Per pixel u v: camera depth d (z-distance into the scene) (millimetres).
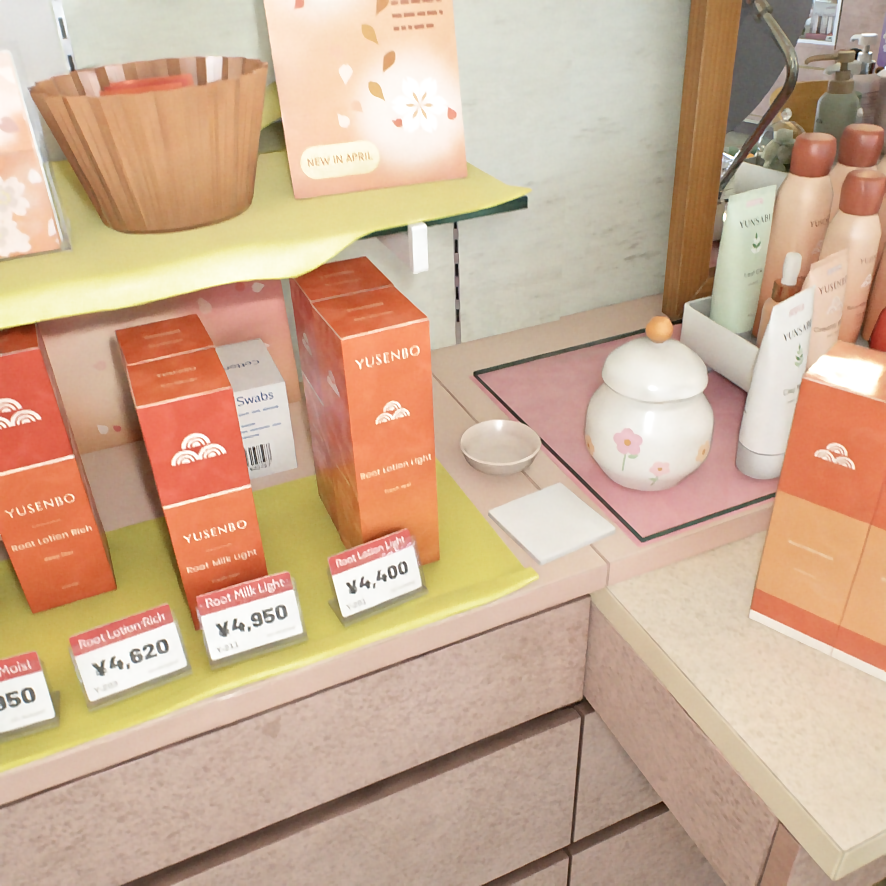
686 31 859
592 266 956
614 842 881
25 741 515
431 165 566
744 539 682
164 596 614
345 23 525
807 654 583
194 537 546
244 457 530
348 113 541
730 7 792
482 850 783
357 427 545
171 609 603
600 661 683
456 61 549
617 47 837
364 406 540
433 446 579
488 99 797
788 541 561
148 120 460
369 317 532
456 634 597
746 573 650
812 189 742
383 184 561
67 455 555
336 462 603
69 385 744
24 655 513
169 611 545
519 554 639
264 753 600
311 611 596
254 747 593
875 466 499
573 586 624
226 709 543
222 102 476
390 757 660
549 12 779
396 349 529
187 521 538
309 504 697
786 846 516
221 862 643
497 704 682
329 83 533
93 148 468
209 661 562
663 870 963
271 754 603
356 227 505
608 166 900
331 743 624
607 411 660
